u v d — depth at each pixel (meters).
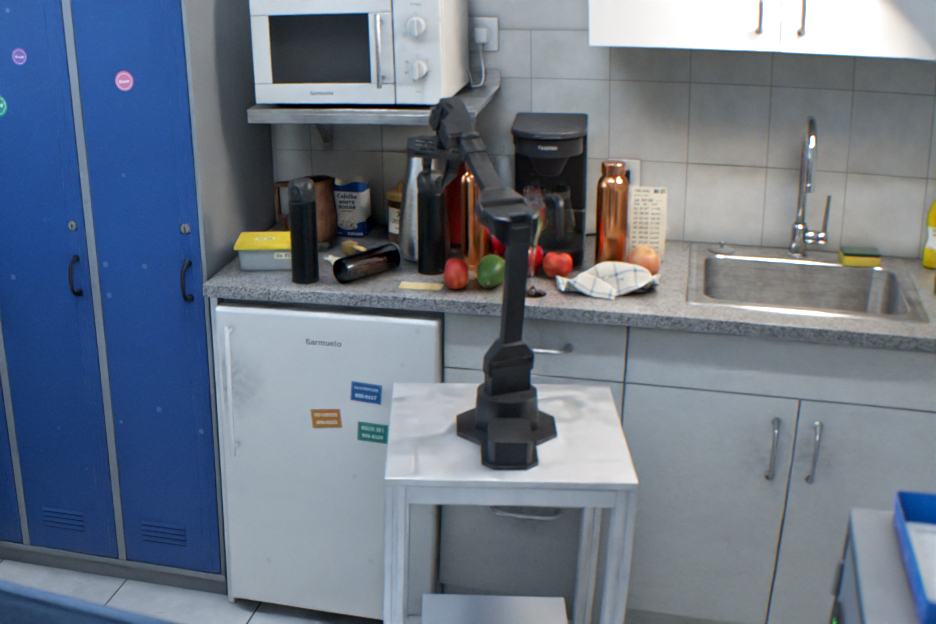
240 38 3.123
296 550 3.194
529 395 2.420
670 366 2.593
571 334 2.674
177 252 3.074
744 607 2.720
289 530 3.180
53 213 3.191
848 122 2.670
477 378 2.822
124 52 2.918
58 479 3.534
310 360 2.960
